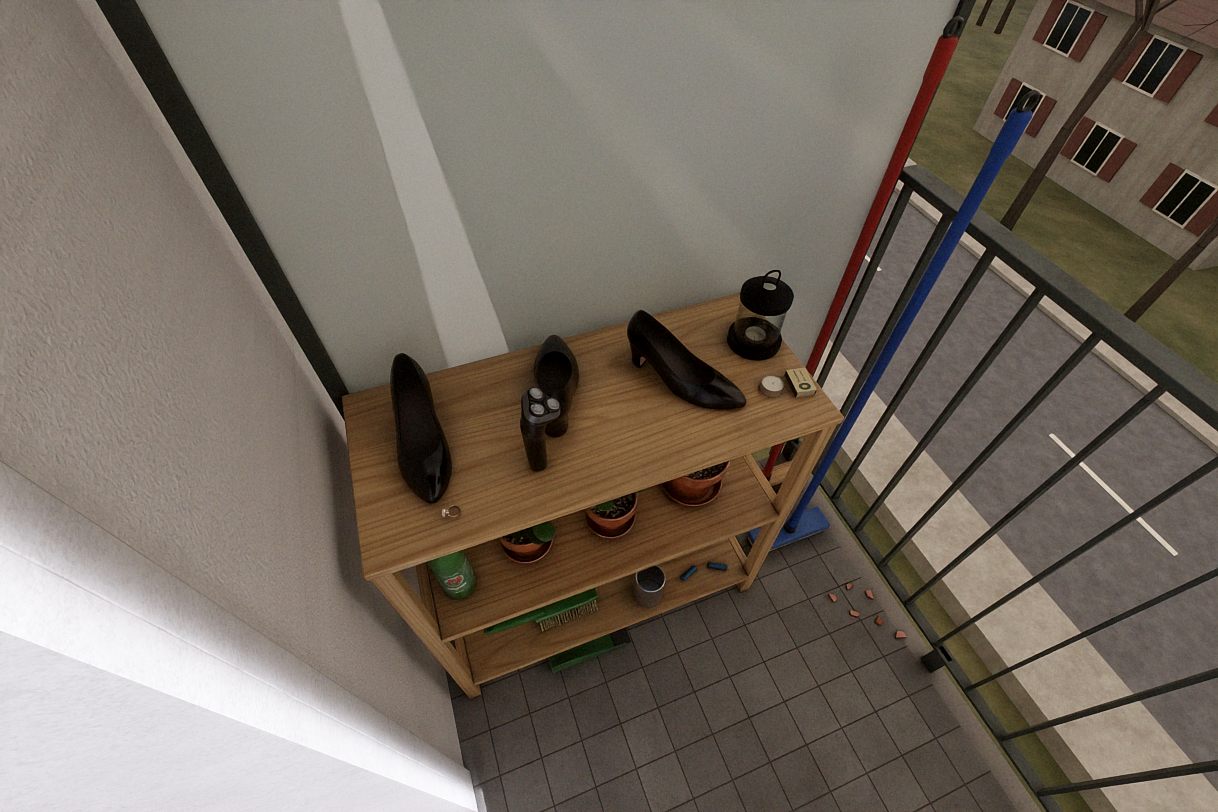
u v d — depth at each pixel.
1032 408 1.017
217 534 0.522
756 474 1.313
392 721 0.846
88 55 0.544
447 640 1.086
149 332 0.507
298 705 0.555
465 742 1.376
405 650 1.109
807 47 0.853
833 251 1.225
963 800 1.315
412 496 0.883
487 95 0.741
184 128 0.643
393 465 0.918
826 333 1.256
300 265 0.820
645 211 0.969
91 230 0.464
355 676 0.780
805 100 0.920
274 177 0.722
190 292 0.615
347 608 0.831
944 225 1.079
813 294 1.312
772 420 0.981
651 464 0.924
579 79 0.768
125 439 0.428
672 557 1.192
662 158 0.904
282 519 0.686
